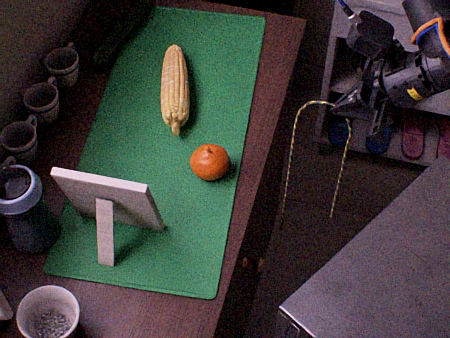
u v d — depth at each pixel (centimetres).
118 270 100.9
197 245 103.5
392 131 208.8
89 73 124.9
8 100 114.2
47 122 116.7
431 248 99.9
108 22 133.1
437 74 79.1
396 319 93.2
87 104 120.4
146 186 89.5
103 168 111.9
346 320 93.2
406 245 100.3
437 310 94.0
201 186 109.9
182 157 113.3
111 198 94.6
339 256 99.2
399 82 82.4
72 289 99.1
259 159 113.4
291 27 132.5
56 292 93.6
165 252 102.8
